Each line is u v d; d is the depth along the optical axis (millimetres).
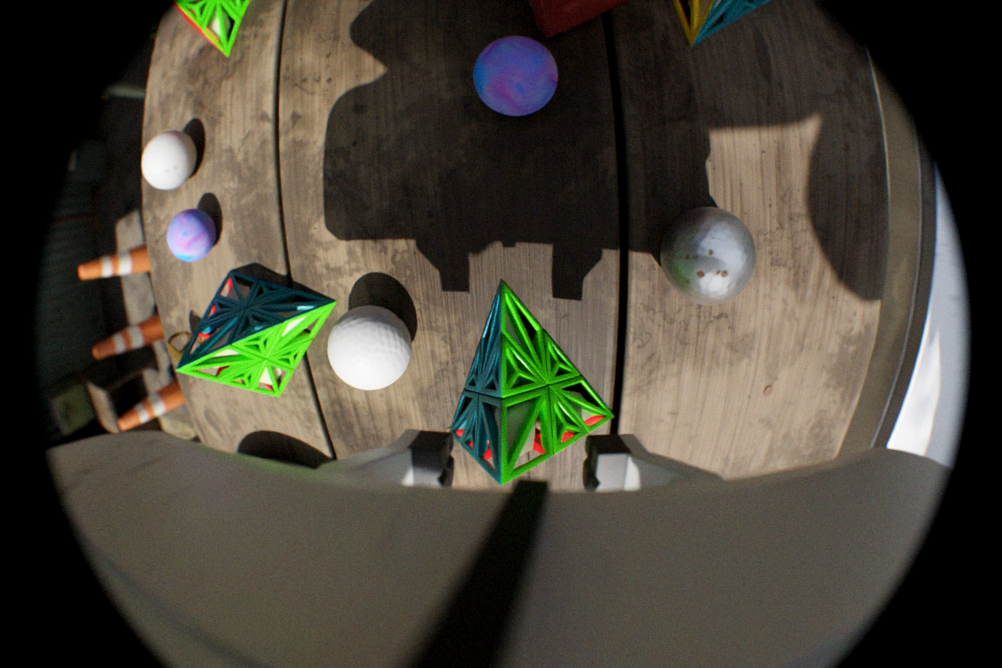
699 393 167
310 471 52
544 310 165
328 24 125
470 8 118
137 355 1414
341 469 67
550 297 162
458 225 157
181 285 196
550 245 154
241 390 216
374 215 161
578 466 192
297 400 208
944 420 124
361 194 158
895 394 142
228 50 130
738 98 115
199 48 130
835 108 101
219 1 100
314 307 171
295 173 158
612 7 108
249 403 219
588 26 115
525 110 118
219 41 123
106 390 973
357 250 168
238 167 160
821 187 119
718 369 161
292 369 198
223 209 170
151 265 196
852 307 135
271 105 145
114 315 1364
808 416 160
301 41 130
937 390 120
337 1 120
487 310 169
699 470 66
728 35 103
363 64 134
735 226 105
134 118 906
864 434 174
